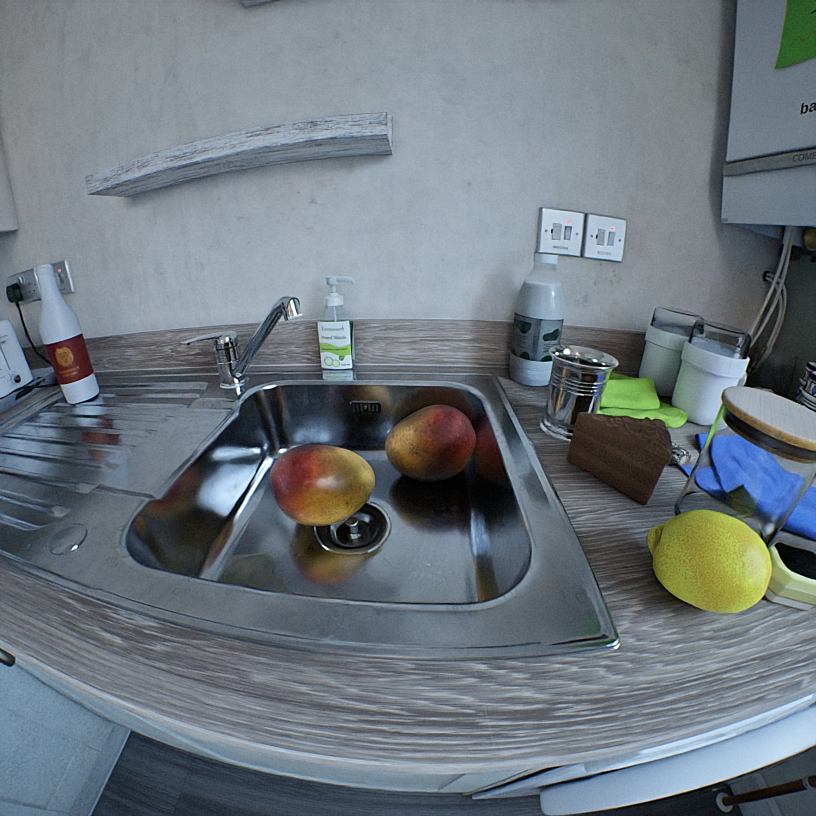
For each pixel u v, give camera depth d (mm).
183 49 385
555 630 190
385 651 183
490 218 534
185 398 554
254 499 517
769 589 173
